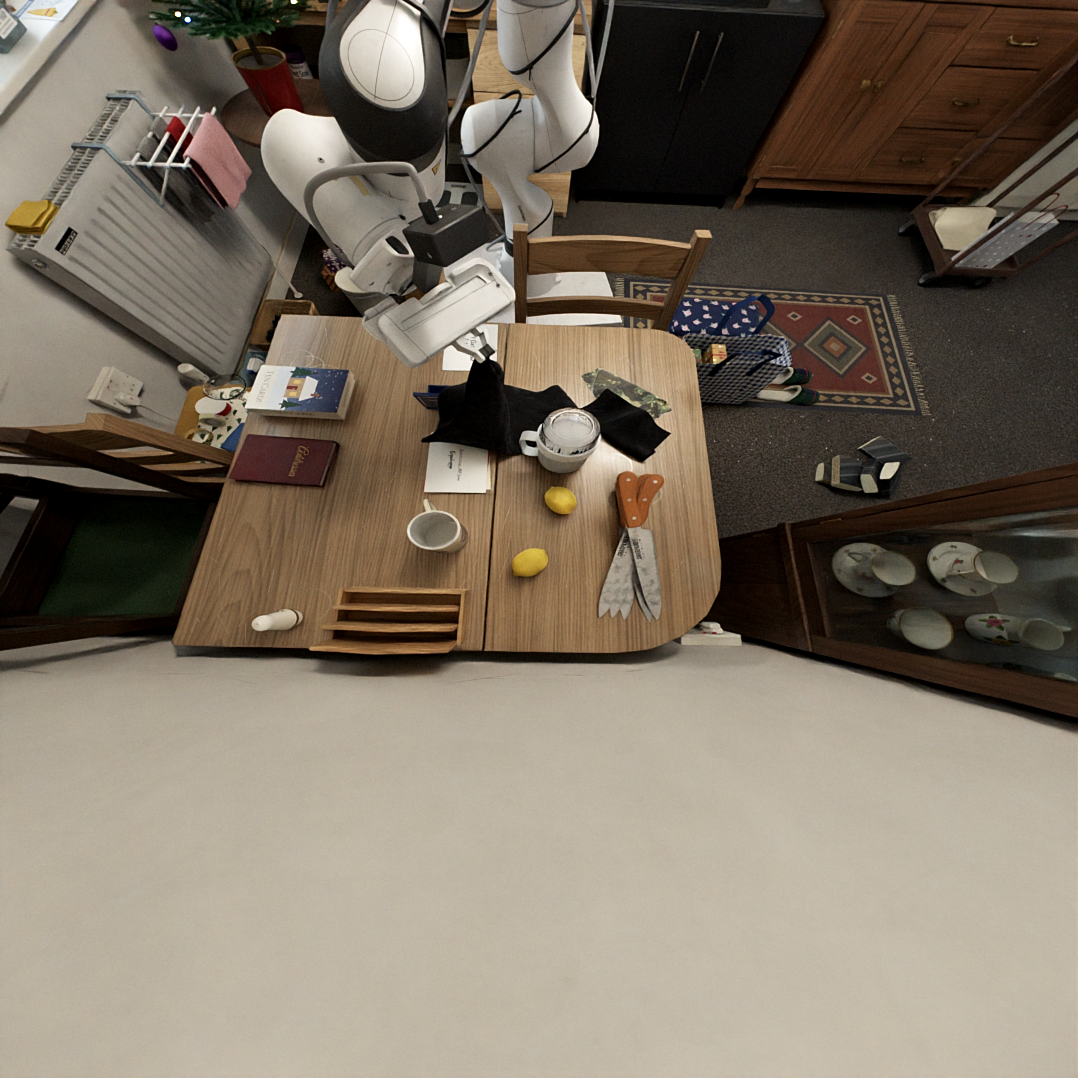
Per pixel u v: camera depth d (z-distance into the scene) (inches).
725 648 31.37
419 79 11.36
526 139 25.21
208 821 7.97
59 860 6.81
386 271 15.21
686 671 22.73
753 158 71.71
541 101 23.08
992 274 69.36
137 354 43.80
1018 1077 4.06
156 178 41.01
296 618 22.57
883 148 66.82
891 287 73.95
